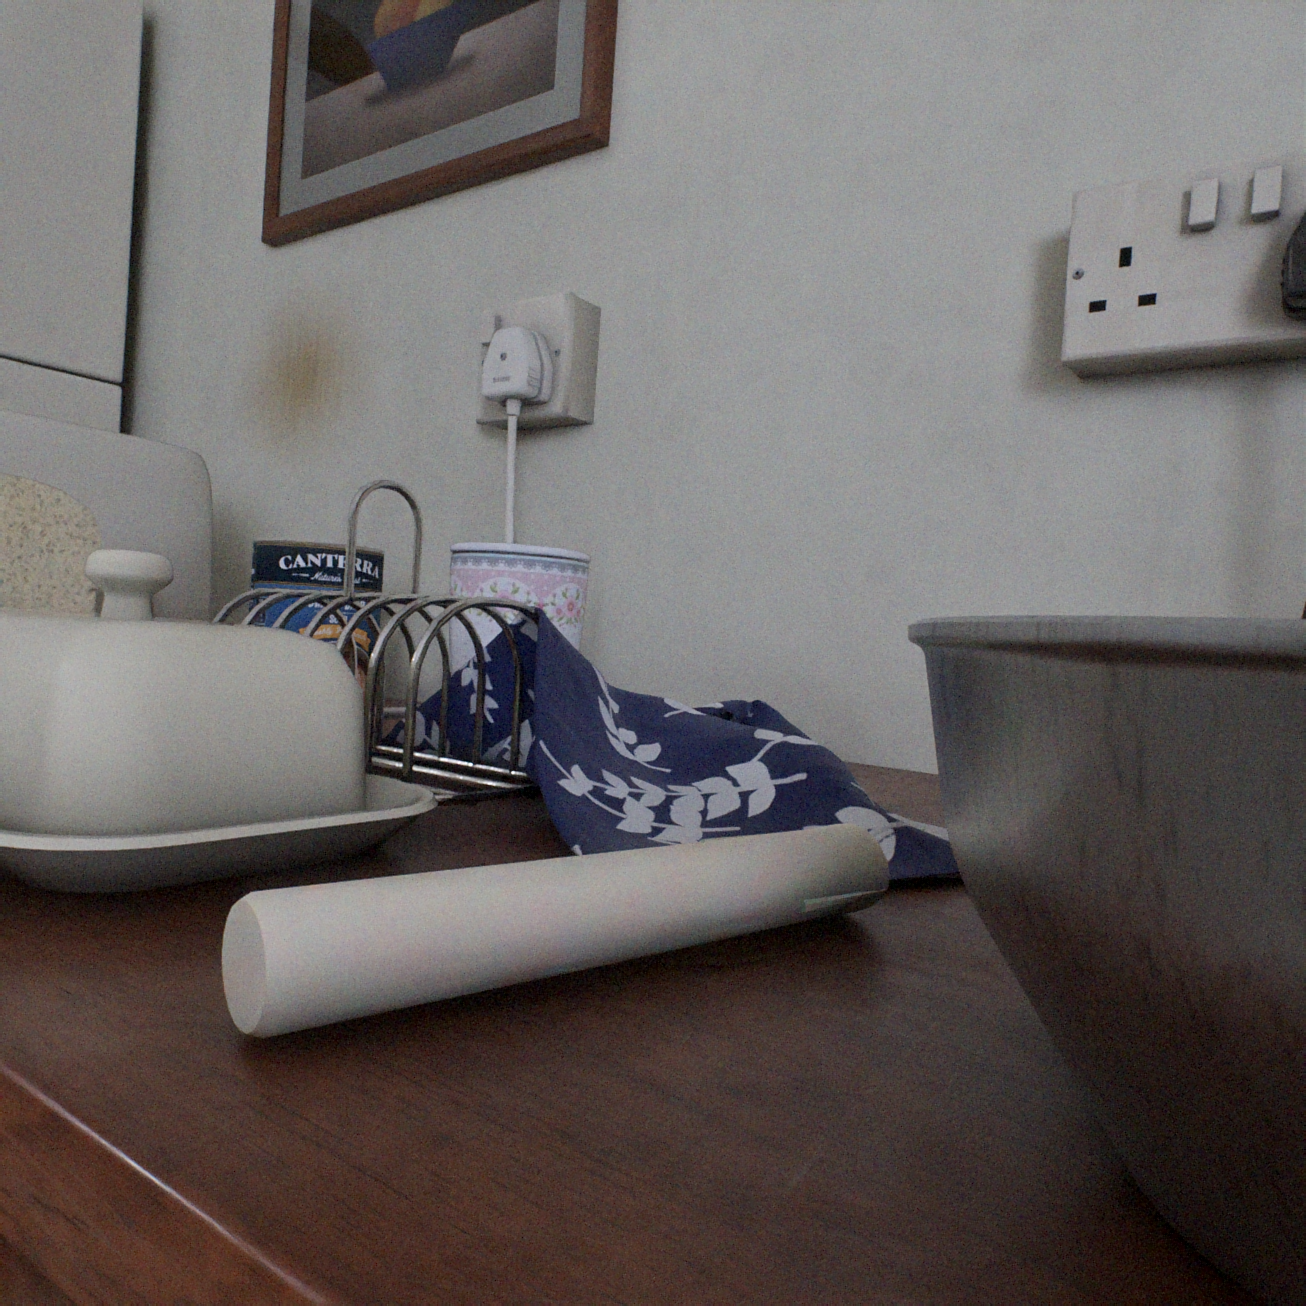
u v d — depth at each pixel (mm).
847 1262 108
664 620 686
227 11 1032
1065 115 538
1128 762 88
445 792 343
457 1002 174
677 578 680
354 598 378
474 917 168
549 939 177
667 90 695
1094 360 493
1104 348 487
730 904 207
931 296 579
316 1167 119
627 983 190
